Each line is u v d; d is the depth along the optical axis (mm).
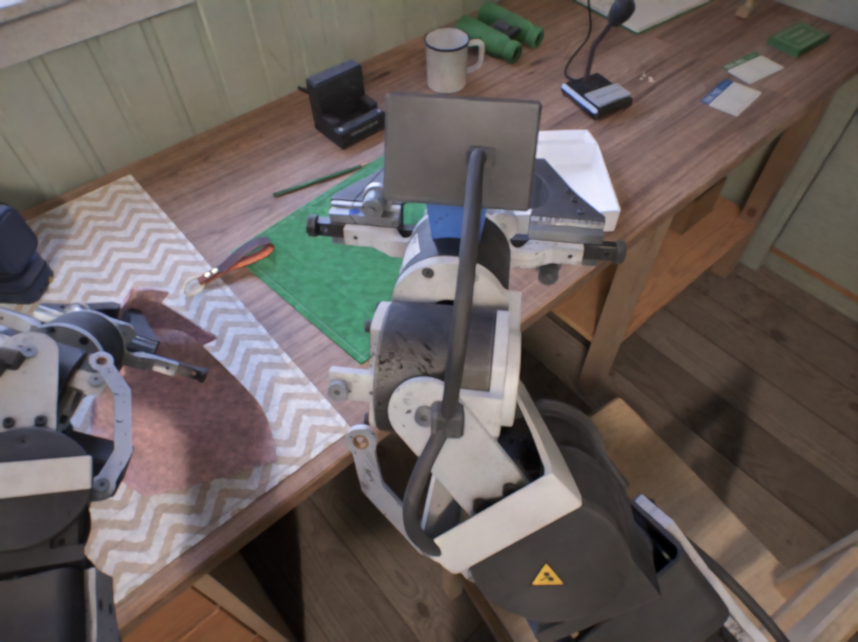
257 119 1099
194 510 652
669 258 1583
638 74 1179
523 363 1647
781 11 1329
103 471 329
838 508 1392
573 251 320
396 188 262
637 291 1252
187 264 876
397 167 259
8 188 940
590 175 981
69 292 845
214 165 1019
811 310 1749
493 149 239
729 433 1511
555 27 1296
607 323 1350
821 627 480
